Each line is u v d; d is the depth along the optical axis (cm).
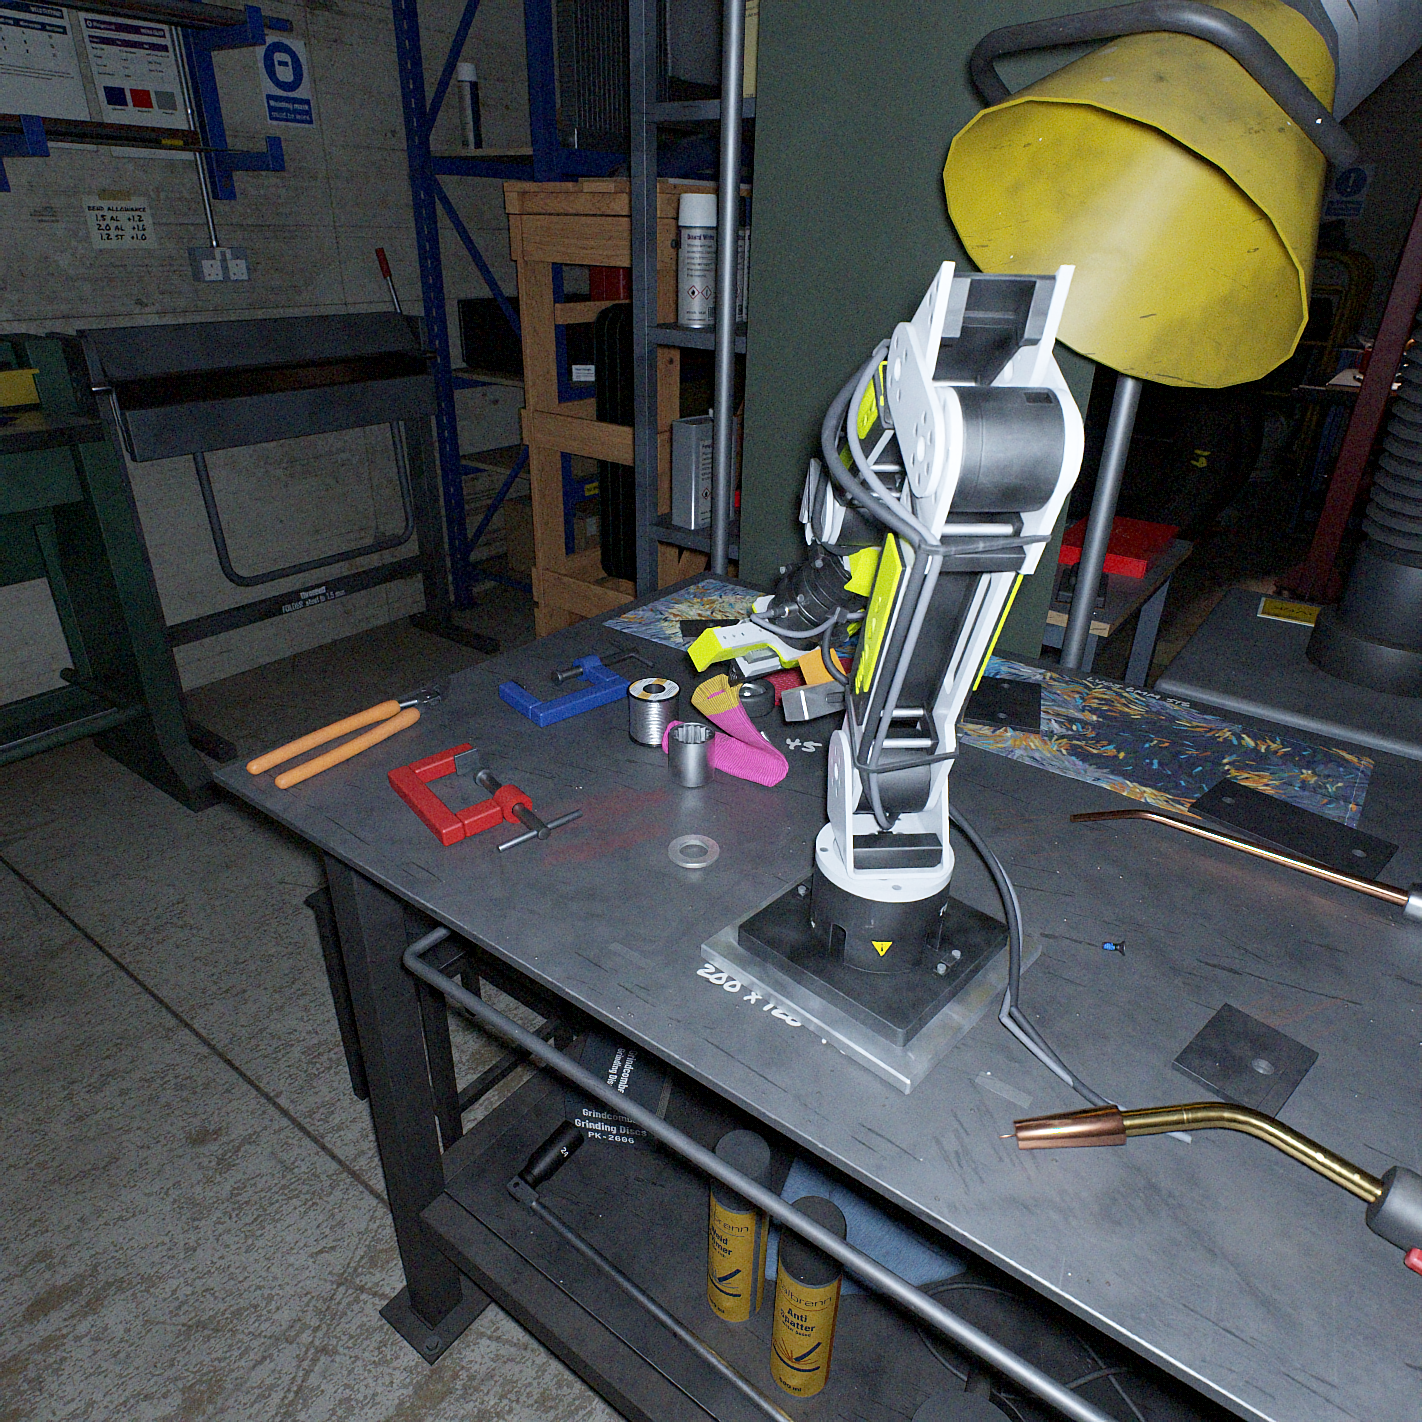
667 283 238.4
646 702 95.0
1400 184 592.7
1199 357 80.1
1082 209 82.6
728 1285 103.7
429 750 95.5
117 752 254.1
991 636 53.5
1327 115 60.4
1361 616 124.5
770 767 91.0
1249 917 75.3
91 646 238.1
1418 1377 45.1
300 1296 131.7
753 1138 100.2
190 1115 157.5
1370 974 69.8
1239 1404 44.0
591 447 265.4
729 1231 99.7
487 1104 161.0
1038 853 82.4
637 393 166.1
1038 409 42.4
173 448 238.6
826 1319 94.4
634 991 66.4
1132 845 83.8
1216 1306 47.9
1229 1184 54.0
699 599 135.4
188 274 262.3
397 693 298.1
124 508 212.1
